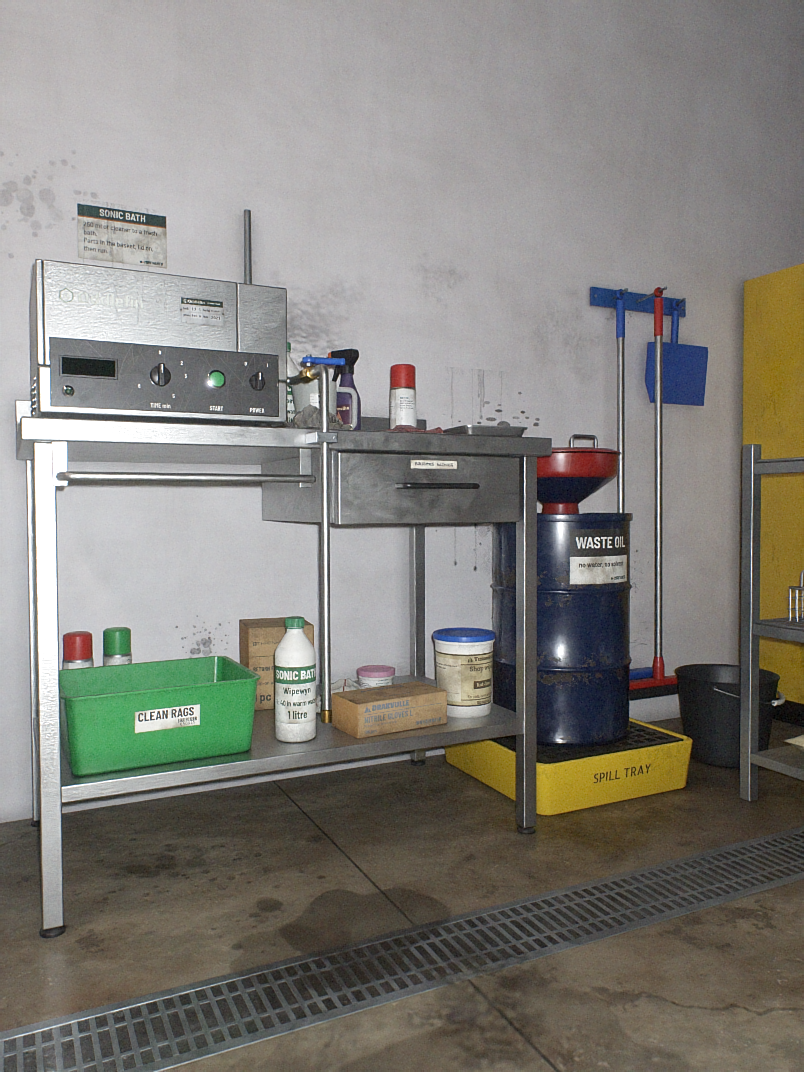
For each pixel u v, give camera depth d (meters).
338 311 2.260
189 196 2.075
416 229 2.359
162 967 1.315
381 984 1.265
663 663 2.635
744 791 2.052
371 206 2.295
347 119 2.257
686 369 2.749
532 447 1.786
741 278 2.934
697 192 2.830
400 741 1.702
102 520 2.004
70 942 1.392
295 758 1.601
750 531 2.021
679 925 1.440
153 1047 1.117
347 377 2.047
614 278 2.681
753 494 2.016
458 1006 1.205
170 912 1.494
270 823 1.913
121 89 1.996
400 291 2.342
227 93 2.110
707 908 1.500
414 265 2.359
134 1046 1.119
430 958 1.337
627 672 2.165
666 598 2.819
